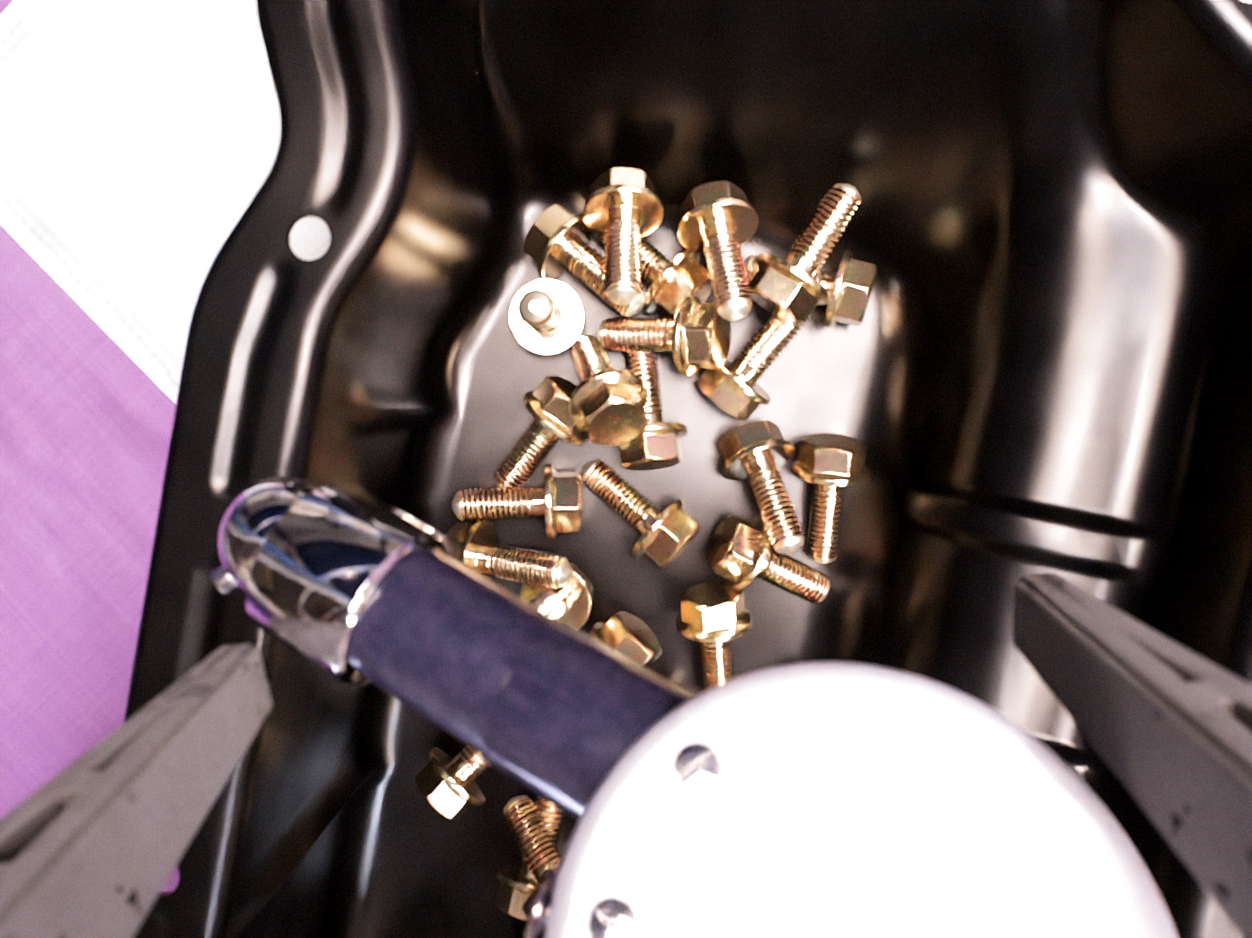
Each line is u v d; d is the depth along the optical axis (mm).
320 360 145
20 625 228
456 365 216
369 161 141
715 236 190
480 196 186
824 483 198
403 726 223
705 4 170
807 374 214
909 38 166
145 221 220
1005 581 171
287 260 142
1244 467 147
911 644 185
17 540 227
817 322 213
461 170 172
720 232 190
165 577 146
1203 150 150
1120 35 149
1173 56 143
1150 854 151
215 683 100
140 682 147
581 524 205
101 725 229
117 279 221
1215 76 140
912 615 187
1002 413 173
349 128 141
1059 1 151
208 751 95
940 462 187
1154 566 163
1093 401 167
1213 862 70
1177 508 161
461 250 185
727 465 202
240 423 145
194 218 219
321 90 140
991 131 172
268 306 143
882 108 179
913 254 202
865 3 164
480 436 218
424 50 154
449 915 225
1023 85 162
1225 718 72
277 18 140
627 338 201
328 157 141
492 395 217
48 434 225
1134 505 167
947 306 194
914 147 183
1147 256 165
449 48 168
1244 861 66
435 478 218
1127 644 86
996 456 173
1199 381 161
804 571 208
